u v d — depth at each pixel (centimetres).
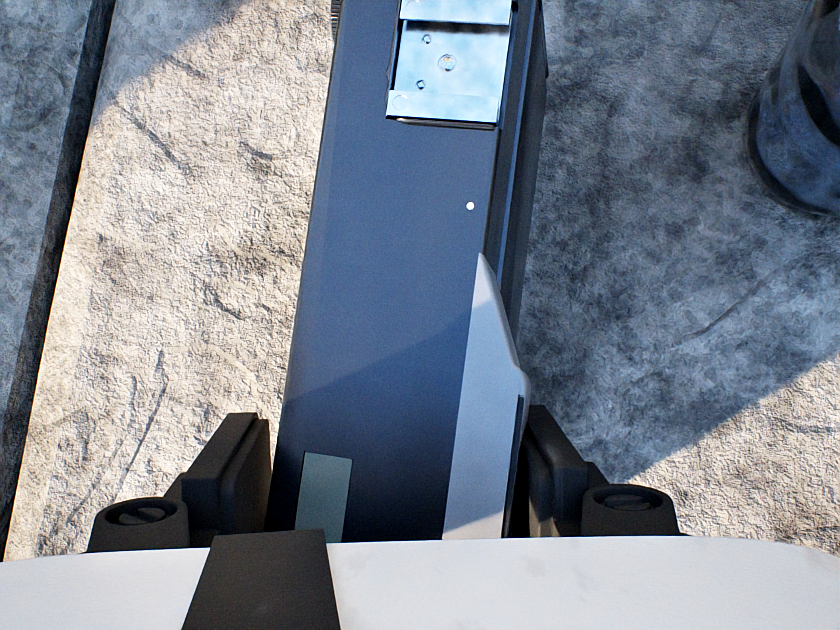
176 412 22.7
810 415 19.8
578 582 7.5
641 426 20.5
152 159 23.6
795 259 20.2
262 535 9.0
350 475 13.9
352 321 14.2
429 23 14.6
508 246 16.5
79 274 24.0
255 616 6.5
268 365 22.4
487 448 13.6
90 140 24.7
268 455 16.0
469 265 13.9
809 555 8.4
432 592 7.2
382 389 14.0
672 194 20.9
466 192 14.0
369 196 14.3
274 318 22.5
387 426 13.9
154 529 11.1
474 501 13.5
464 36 14.5
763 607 7.0
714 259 20.6
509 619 6.7
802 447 19.8
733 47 21.0
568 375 20.9
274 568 7.7
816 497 19.6
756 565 8.0
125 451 22.9
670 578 7.6
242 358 22.6
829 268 20.1
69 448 23.2
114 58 24.5
